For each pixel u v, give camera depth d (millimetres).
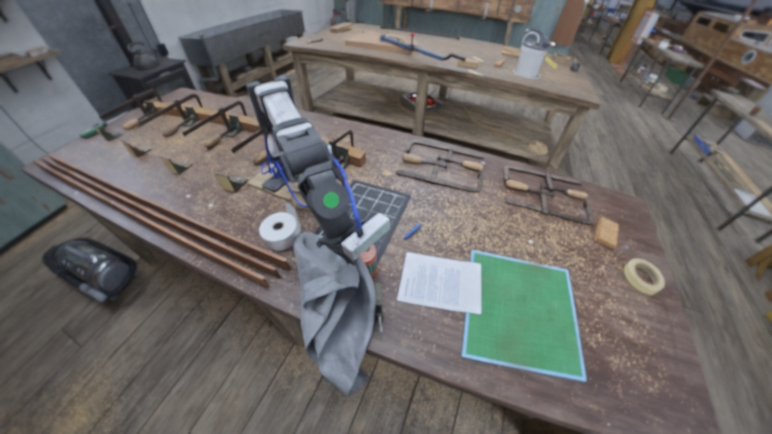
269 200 862
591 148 2807
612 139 3003
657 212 2148
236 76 3144
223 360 1222
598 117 3408
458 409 1151
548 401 509
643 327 621
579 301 669
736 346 1350
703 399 503
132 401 1053
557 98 1718
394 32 2564
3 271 1407
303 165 429
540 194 943
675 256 1816
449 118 2607
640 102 4023
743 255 1852
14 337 1158
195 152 1031
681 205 2238
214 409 1077
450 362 560
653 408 495
